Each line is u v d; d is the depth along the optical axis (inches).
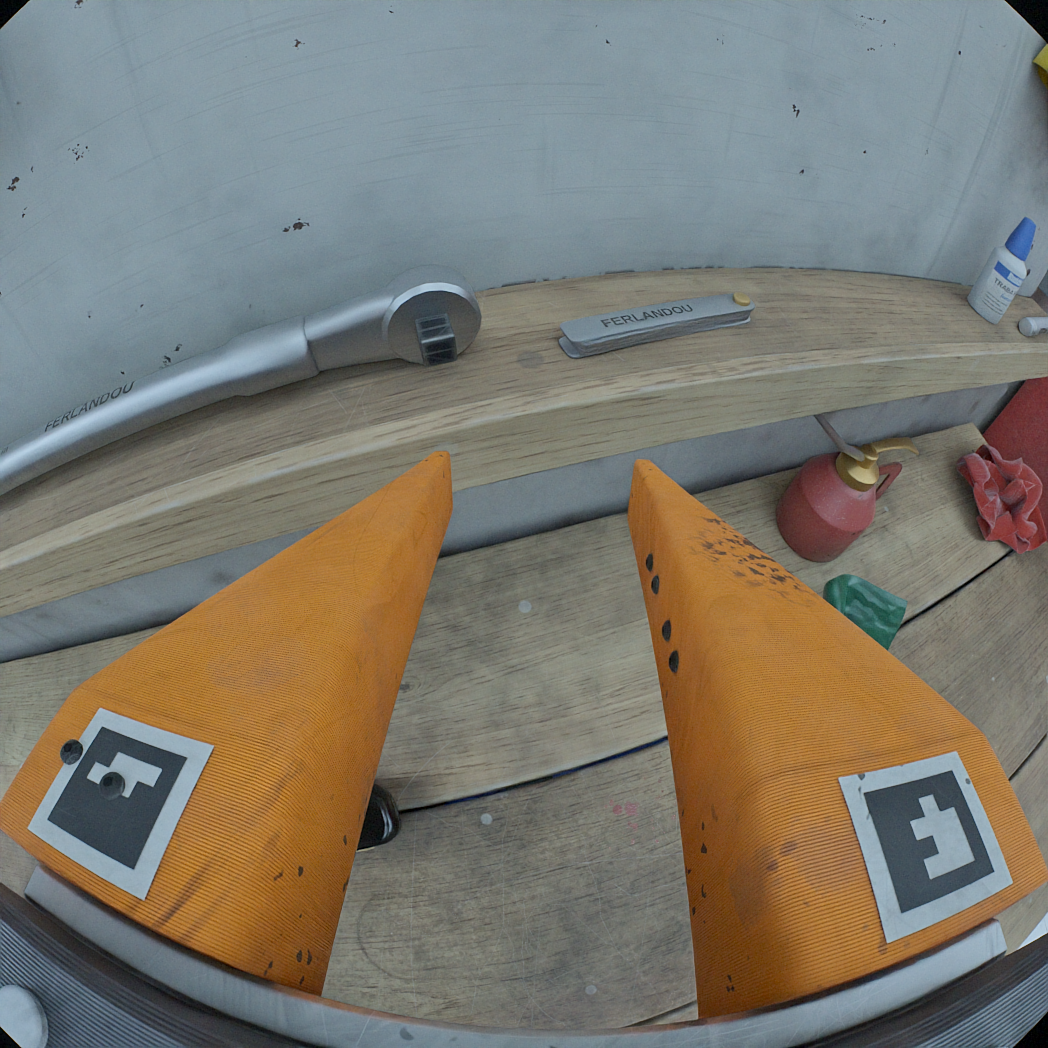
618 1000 9.79
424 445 6.16
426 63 4.84
